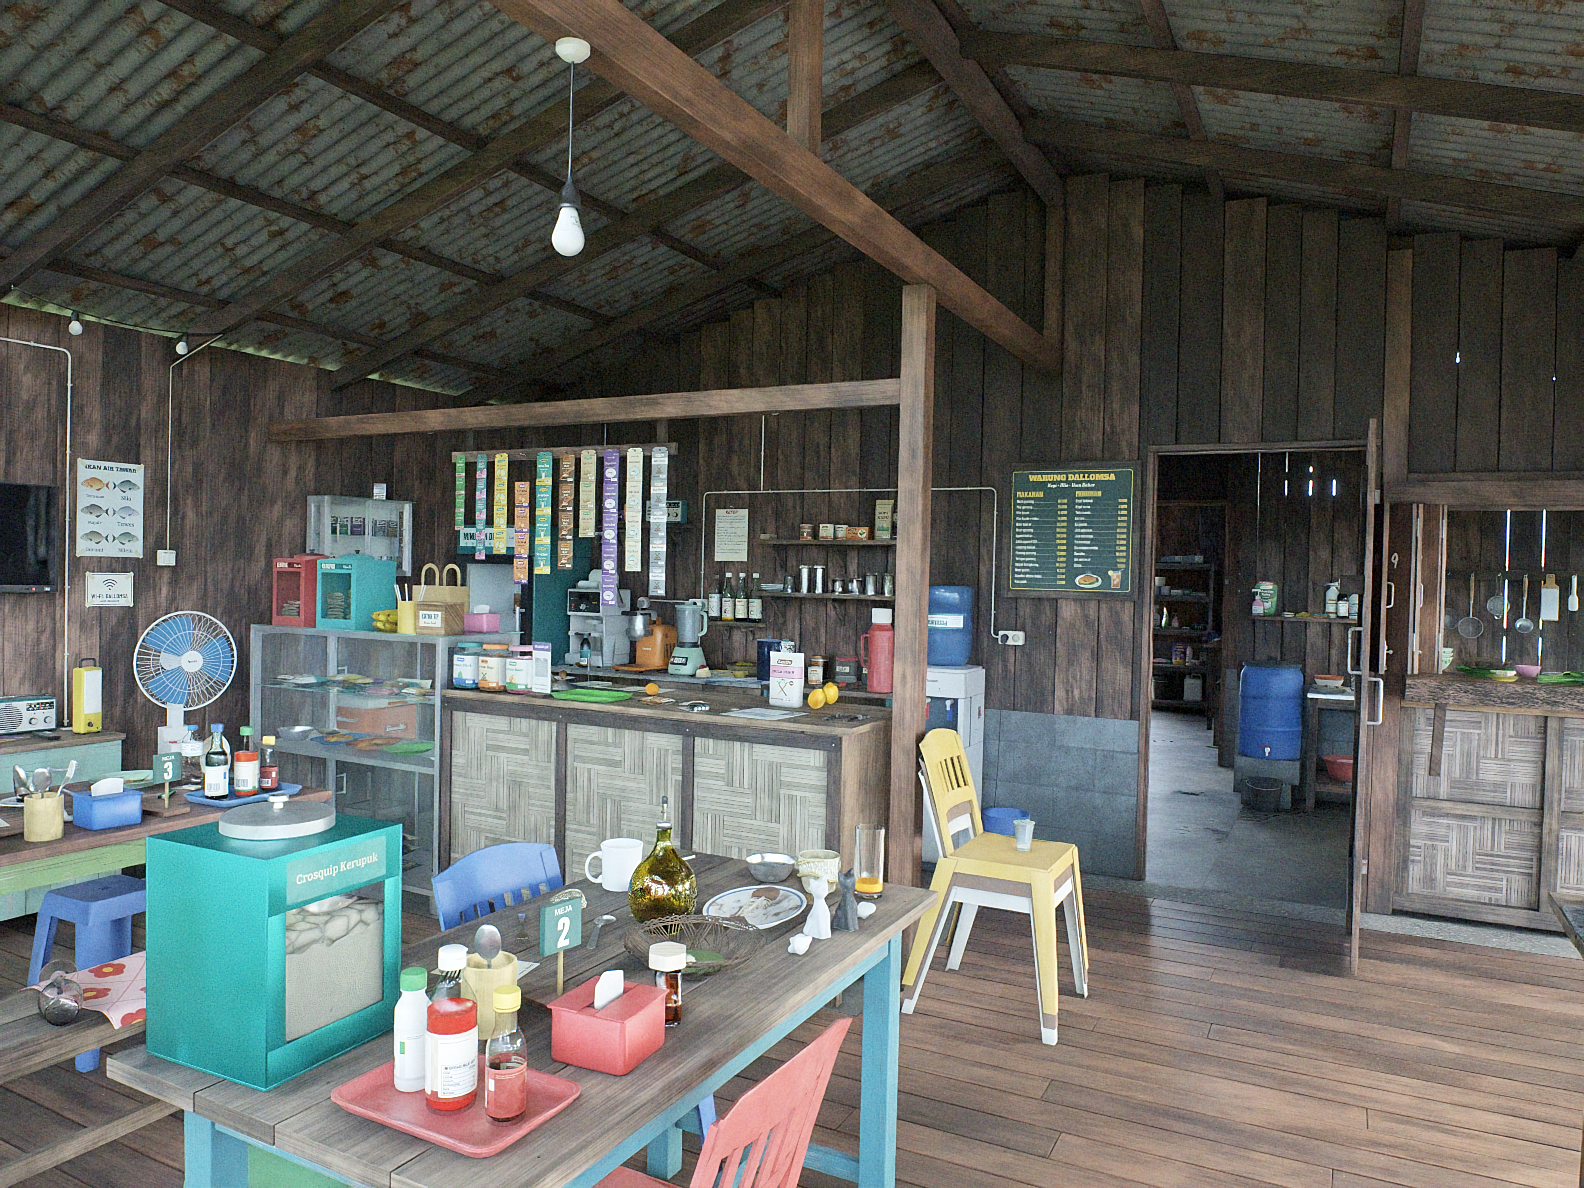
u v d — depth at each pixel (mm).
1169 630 11448
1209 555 11597
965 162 4836
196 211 3950
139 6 2950
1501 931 4407
